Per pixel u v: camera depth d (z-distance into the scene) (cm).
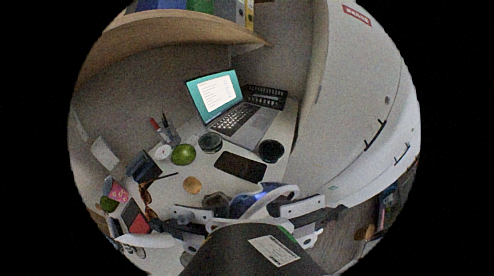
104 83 8.7
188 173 27.8
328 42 13.5
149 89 26.4
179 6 5.3
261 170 28.6
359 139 23.0
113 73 10.5
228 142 38.5
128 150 23.8
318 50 24.7
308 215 5.5
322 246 32.2
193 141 35.3
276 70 67.2
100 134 11.6
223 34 25.0
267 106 59.7
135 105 23.4
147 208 14.0
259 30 50.2
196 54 37.5
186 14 7.6
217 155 33.7
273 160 29.6
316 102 25.6
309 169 44.0
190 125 46.8
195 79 34.5
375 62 7.3
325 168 38.6
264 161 31.3
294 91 71.2
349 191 37.8
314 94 27.3
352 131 23.6
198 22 11.8
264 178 27.5
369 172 24.5
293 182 57.2
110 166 14.4
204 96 39.4
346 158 29.9
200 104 38.4
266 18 41.0
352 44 9.4
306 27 35.0
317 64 26.7
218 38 30.3
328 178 41.1
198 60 40.3
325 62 17.9
